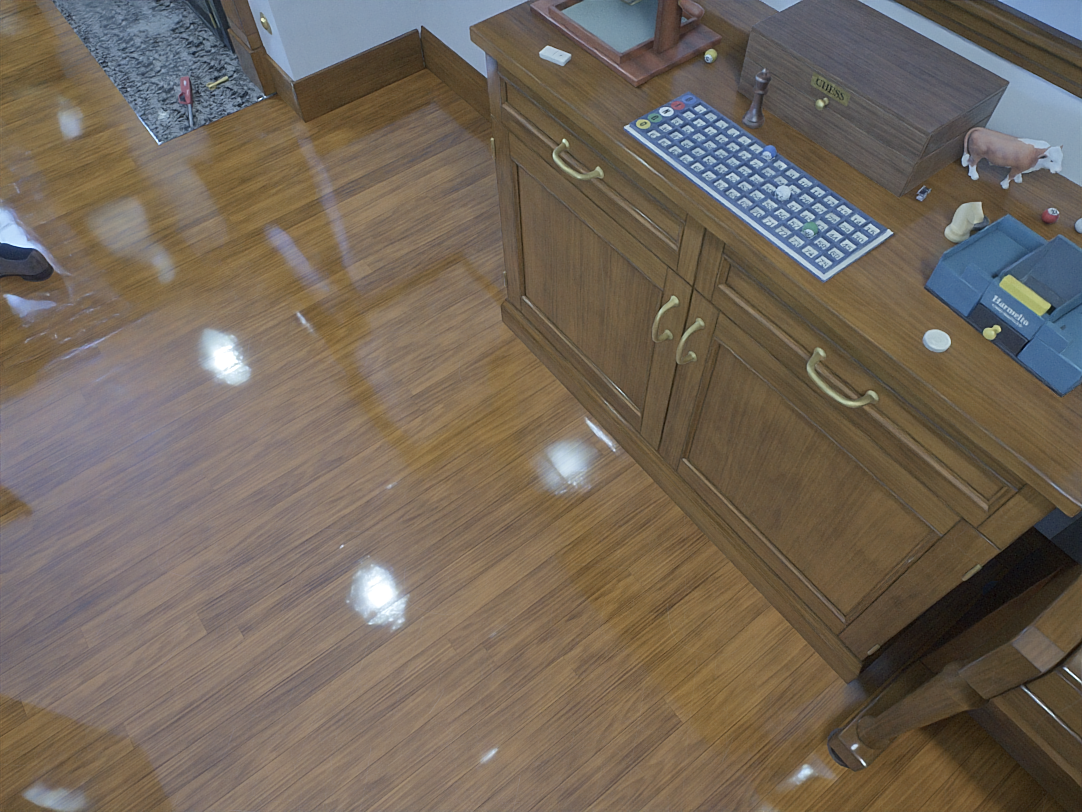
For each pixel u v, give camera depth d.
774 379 1.237
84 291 2.230
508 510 1.811
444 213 2.361
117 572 1.755
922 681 1.465
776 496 1.446
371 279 2.222
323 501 1.838
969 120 1.084
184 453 1.922
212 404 2.000
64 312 2.188
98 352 2.105
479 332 2.104
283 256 2.282
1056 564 1.121
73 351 2.110
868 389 1.077
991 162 1.106
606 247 1.471
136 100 2.710
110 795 1.503
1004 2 1.105
